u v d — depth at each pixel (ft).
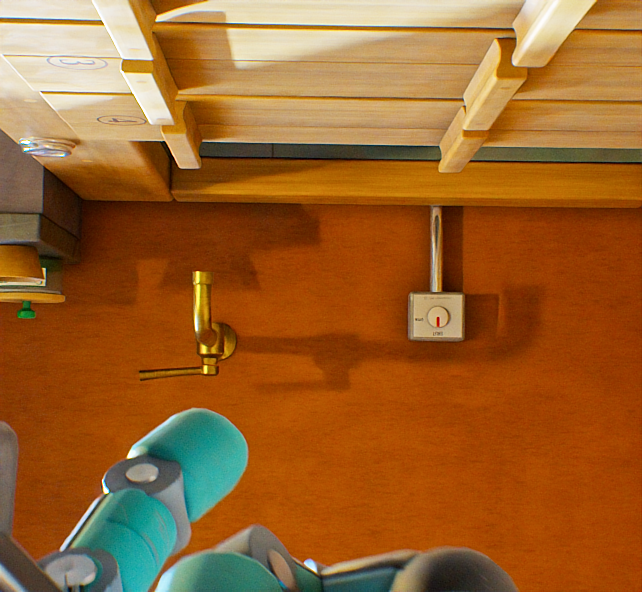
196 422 0.928
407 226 7.163
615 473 7.093
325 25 3.400
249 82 4.005
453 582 0.580
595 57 3.658
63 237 6.560
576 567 7.052
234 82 4.008
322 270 7.134
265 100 4.251
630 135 4.781
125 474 0.886
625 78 3.906
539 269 7.163
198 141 4.860
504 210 7.182
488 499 7.066
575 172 6.741
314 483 7.050
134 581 0.810
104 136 4.916
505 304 7.145
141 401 7.059
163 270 7.113
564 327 7.143
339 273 7.135
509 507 7.066
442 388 7.103
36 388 7.051
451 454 7.079
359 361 7.103
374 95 4.163
